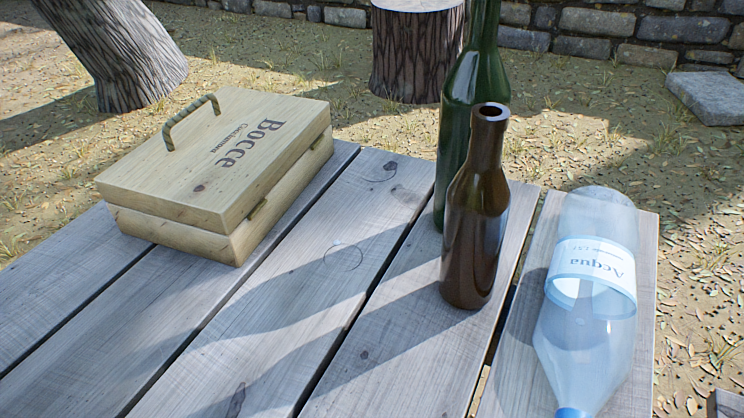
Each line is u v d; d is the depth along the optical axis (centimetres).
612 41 266.0
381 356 46.1
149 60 239.6
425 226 60.4
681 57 255.7
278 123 64.6
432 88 238.5
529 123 221.2
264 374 45.1
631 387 42.6
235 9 367.1
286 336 48.4
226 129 64.0
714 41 242.0
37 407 43.5
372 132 215.7
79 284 55.1
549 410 41.3
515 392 42.7
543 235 58.2
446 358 45.6
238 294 52.9
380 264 55.6
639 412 40.8
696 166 190.1
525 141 209.2
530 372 44.1
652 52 257.3
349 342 47.5
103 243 60.4
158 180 55.4
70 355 47.7
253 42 318.2
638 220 59.6
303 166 65.7
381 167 70.9
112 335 49.3
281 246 58.6
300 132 62.8
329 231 60.4
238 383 44.5
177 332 49.3
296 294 52.6
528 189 65.4
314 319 49.9
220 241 53.7
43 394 44.5
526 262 54.9
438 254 56.4
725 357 124.0
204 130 64.0
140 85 241.1
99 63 223.3
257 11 361.4
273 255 57.5
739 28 234.1
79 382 45.3
